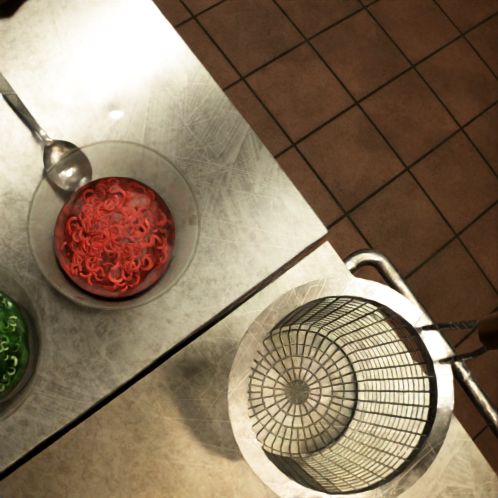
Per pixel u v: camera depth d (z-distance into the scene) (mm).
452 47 1656
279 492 395
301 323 531
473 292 1527
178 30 1519
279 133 1513
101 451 502
